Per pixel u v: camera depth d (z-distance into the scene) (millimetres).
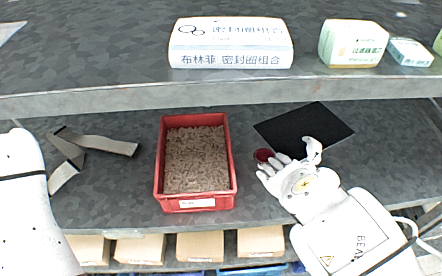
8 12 441
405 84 309
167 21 381
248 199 624
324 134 758
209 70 295
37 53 329
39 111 292
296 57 316
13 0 484
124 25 376
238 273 1086
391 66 310
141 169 678
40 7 447
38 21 402
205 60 288
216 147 672
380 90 314
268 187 490
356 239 249
